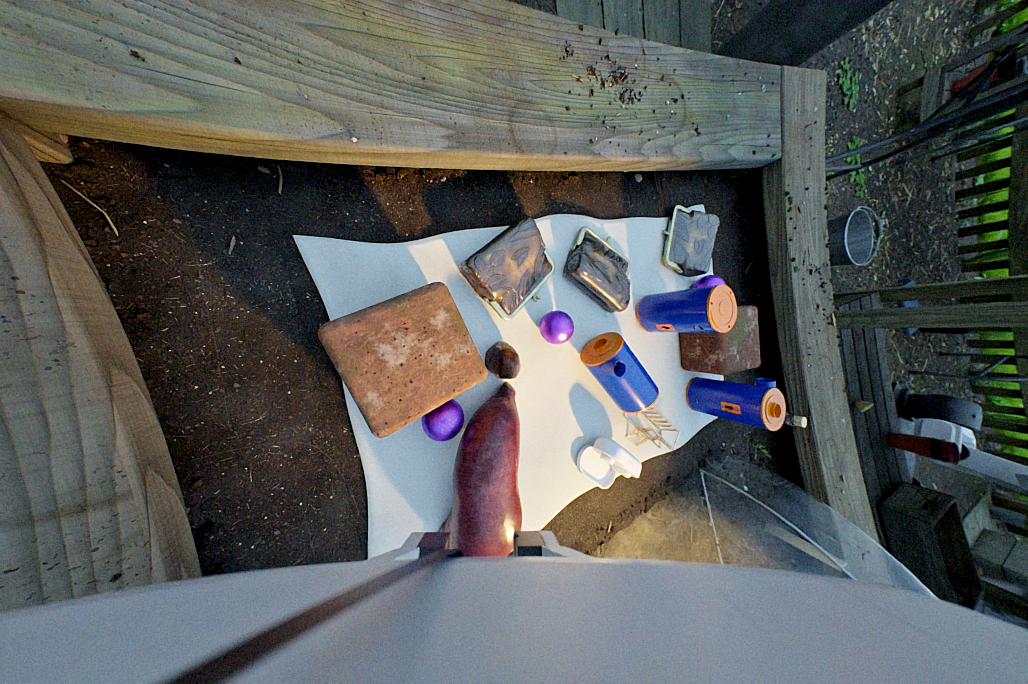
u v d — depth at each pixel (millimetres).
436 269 298
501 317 321
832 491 527
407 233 288
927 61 2435
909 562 1493
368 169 270
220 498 230
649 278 443
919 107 2450
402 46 222
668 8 1291
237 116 181
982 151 2664
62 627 51
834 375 544
